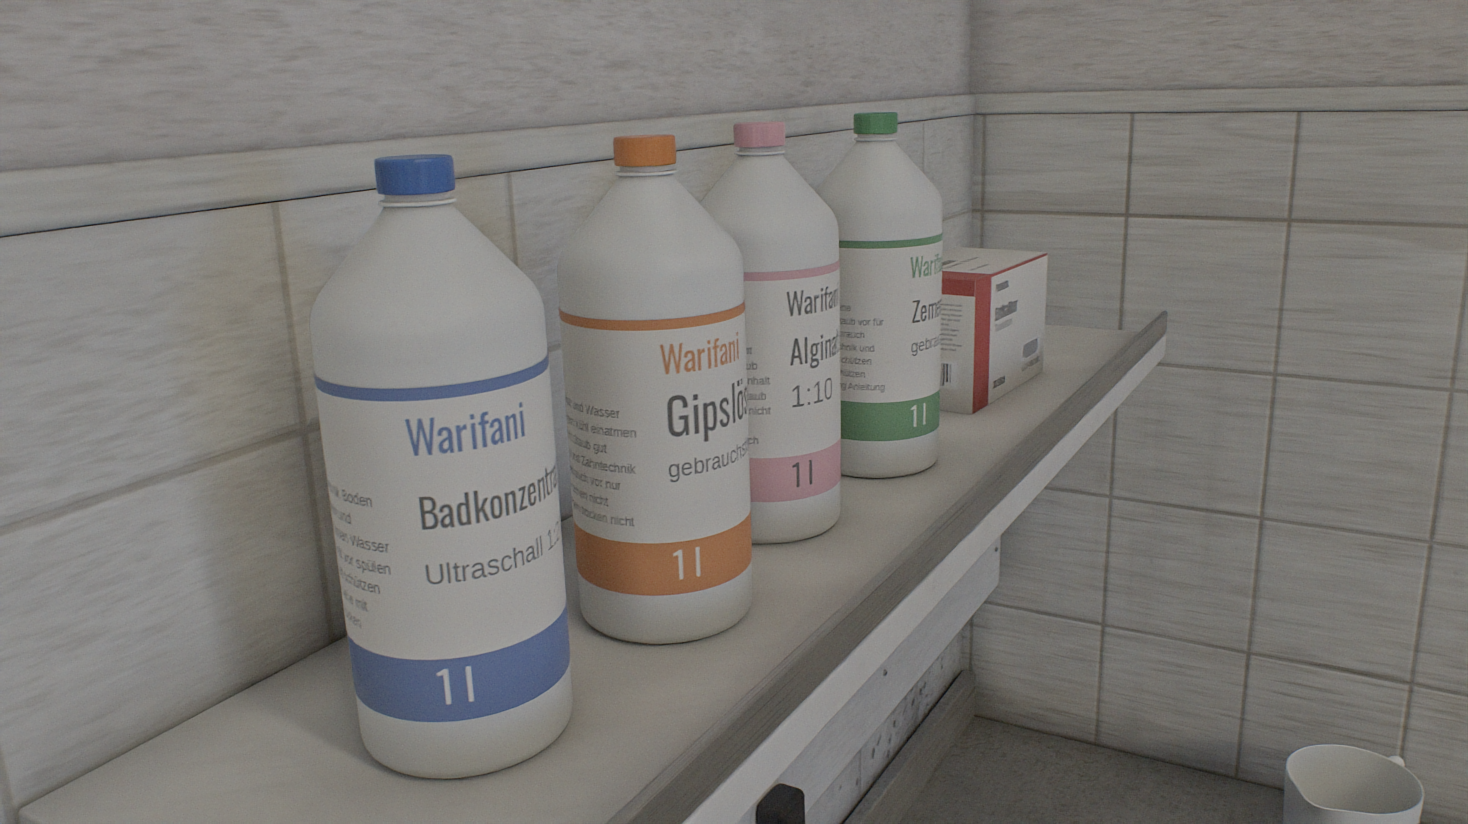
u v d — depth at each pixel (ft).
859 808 3.743
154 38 1.471
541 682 1.435
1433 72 3.387
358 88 1.761
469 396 1.296
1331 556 3.826
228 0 1.555
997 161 4.058
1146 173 3.825
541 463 1.392
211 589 1.600
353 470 1.321
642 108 2.400
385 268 1.289
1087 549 4.237
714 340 1.641
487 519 1.338
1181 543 4.062
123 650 1.495
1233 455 3.904
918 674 3.643
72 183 1.361
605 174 2.272
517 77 2.064
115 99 1.435
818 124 3.010
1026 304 3.070
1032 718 4.512
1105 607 4.256
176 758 1.477
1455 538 3.631
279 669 1.715
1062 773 4.235
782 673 1.502
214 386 1.570
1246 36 3.606
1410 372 3.582
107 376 1.438
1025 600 4.407
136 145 1.466
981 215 4.132
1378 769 3.556
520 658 1.402
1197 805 4.025
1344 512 3.774
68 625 1.427
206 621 1.598
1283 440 3.814
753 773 1.456
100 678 1.471
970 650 4.574
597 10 2.238
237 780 1.426
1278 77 3.590
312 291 1.695
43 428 1.375
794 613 1.828
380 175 1.317
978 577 4.084
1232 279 3.773
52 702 1.420
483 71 1.988
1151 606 4.170
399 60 1.824
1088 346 3.515
